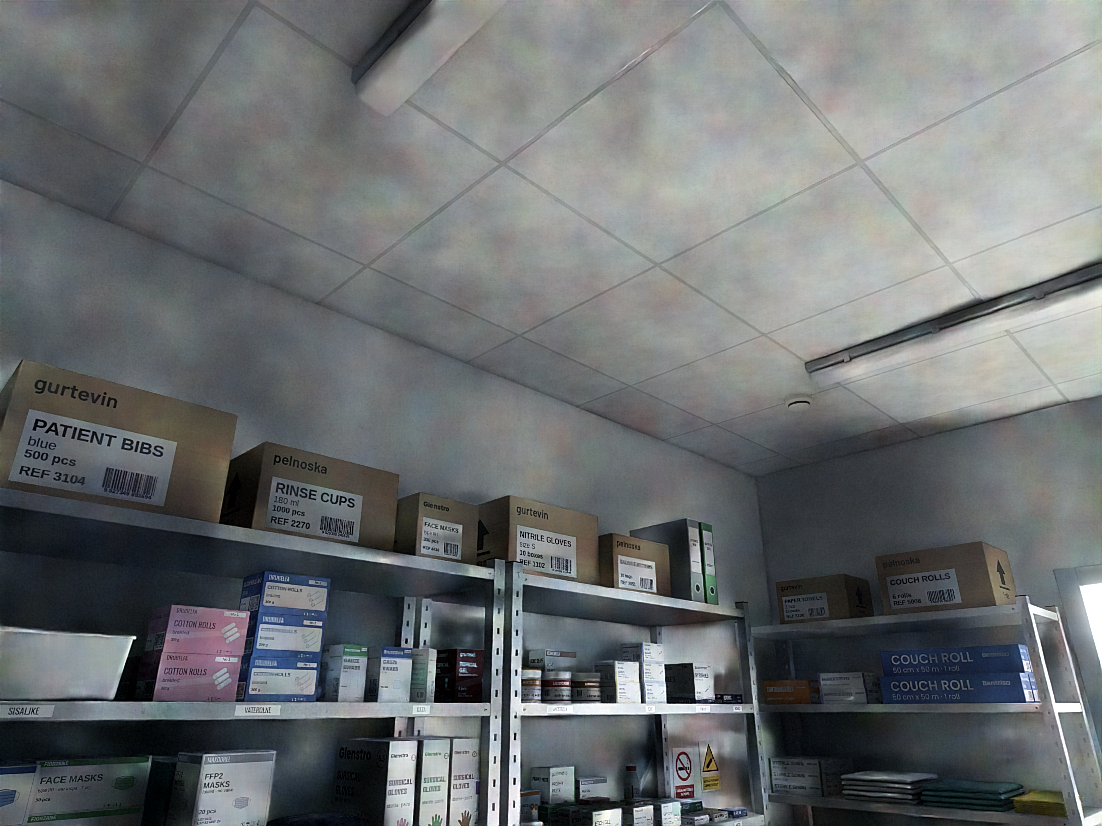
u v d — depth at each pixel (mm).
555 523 2211
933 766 3042
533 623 2569
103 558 1607
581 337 2498
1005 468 3151
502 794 1754
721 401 3023
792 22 1352
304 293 2229
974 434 3277
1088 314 2361
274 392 2103
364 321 2391
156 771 1457
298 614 1525
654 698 2250
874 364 2514
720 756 3121
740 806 3125
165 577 1764
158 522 1354
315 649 1530
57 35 1374
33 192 1790
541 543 2147
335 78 1469
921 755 3084
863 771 3229
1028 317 2214
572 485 2920
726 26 1360
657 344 2548
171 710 1285
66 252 1807
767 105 1538
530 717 2444
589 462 3036
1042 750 2797
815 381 2649
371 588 2018
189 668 1350
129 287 1892
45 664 1205
